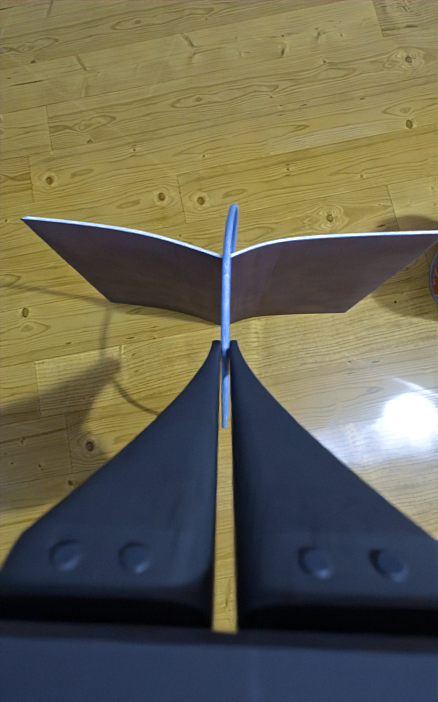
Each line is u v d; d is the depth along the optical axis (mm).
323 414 295
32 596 53
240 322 309
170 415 100
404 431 290
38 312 319
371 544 59
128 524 64
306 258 189
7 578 56
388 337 302
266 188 326
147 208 329
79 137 342
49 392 308
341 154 328
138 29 357
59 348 313
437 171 321
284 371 302
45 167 339
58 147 342
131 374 307
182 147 336
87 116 345
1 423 306
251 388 116
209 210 326
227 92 342
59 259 325
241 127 336
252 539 62
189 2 359
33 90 352
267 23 351
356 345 302
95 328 314
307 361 302
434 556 58
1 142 345
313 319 307
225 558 283
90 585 54
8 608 55
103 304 317
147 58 351
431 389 294
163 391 304
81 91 349
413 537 60
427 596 51
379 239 170
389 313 305
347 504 67
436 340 300
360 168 325
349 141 329
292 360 303
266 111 337
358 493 70
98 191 333
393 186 321
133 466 79
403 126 329
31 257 327
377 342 302
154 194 330
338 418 294
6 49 360
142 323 313
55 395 307
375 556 57
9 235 331
